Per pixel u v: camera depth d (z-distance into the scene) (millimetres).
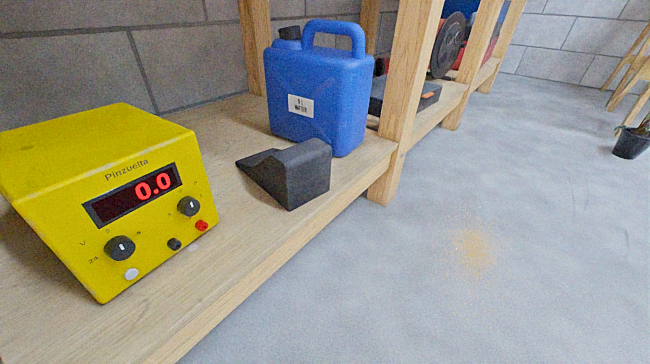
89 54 618
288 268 634
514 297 594
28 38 537
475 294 597
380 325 534
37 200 224
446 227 765
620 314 570
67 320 303
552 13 2014
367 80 558
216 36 834
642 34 1692
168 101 796
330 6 1181
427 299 583
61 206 240
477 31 1070
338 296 581
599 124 1449
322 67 515
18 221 422
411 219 787
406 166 1027
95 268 284
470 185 939
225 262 373
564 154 1153
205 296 332
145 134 314
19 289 330
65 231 249
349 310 556
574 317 561
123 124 334
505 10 1959
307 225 492
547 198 894
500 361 489
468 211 825
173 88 793
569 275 647
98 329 296
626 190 948
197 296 331
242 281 396
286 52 553
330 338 510
